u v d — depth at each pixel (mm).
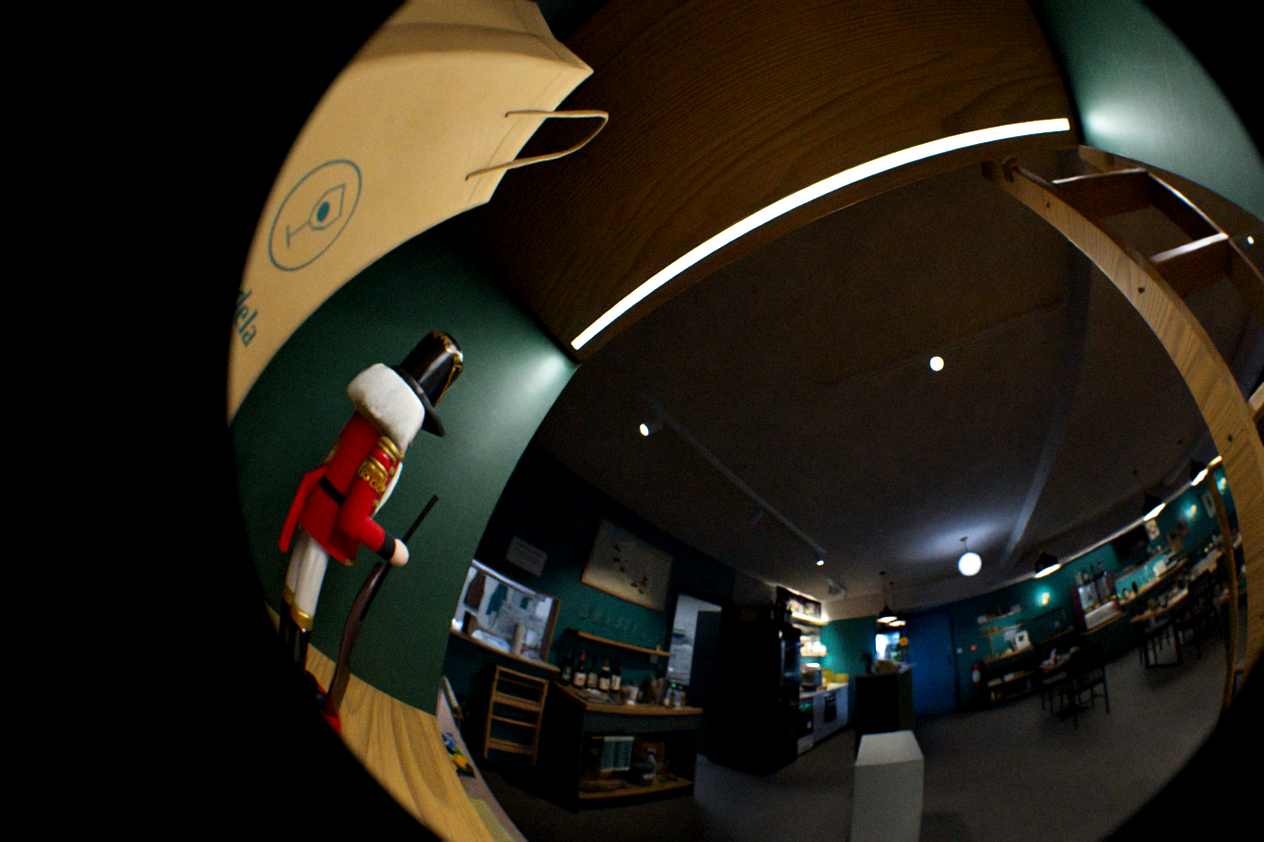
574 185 241
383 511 116
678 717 1477
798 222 283
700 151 231
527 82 58
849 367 1399
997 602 4000
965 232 915
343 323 89
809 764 1872
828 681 4100
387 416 83
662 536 2849
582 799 522
